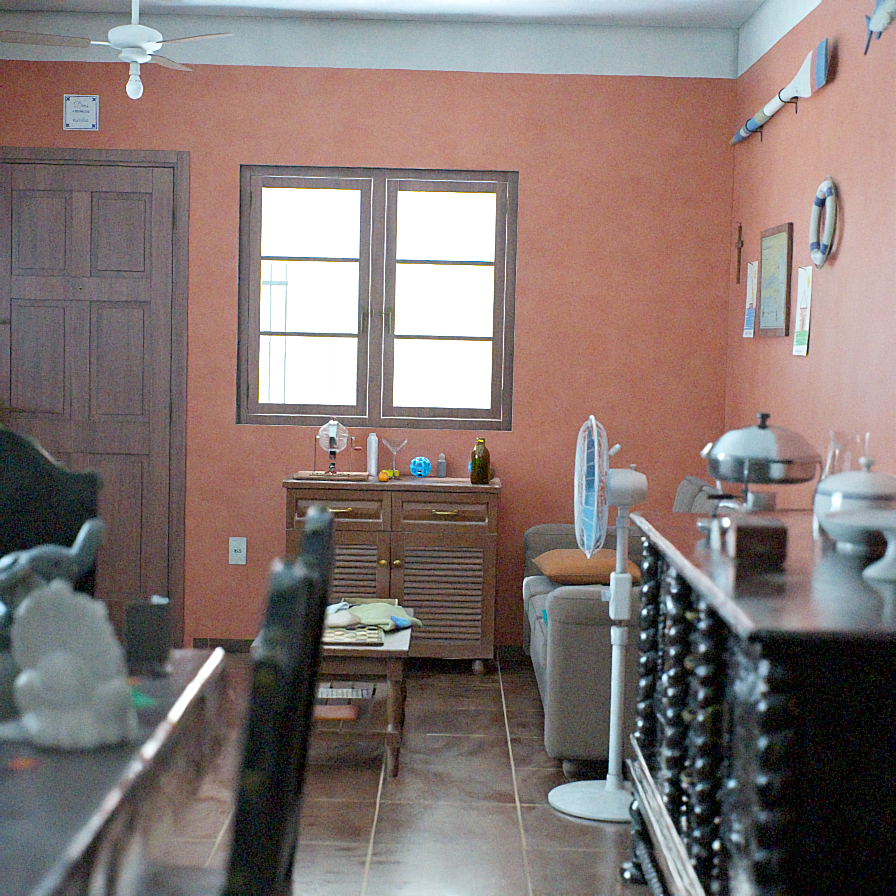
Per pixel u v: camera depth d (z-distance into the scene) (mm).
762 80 6468
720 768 3278
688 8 6651
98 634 2474
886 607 2857
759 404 6359
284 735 2223
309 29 7044
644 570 4301
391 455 7166
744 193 6807
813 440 5399
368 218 7128
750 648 2988
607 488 4935
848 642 2612
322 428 6961
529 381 7144
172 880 2810
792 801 2677
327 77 7059
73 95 7059
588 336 7130
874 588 3076
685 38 7043
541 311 7124
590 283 7115
